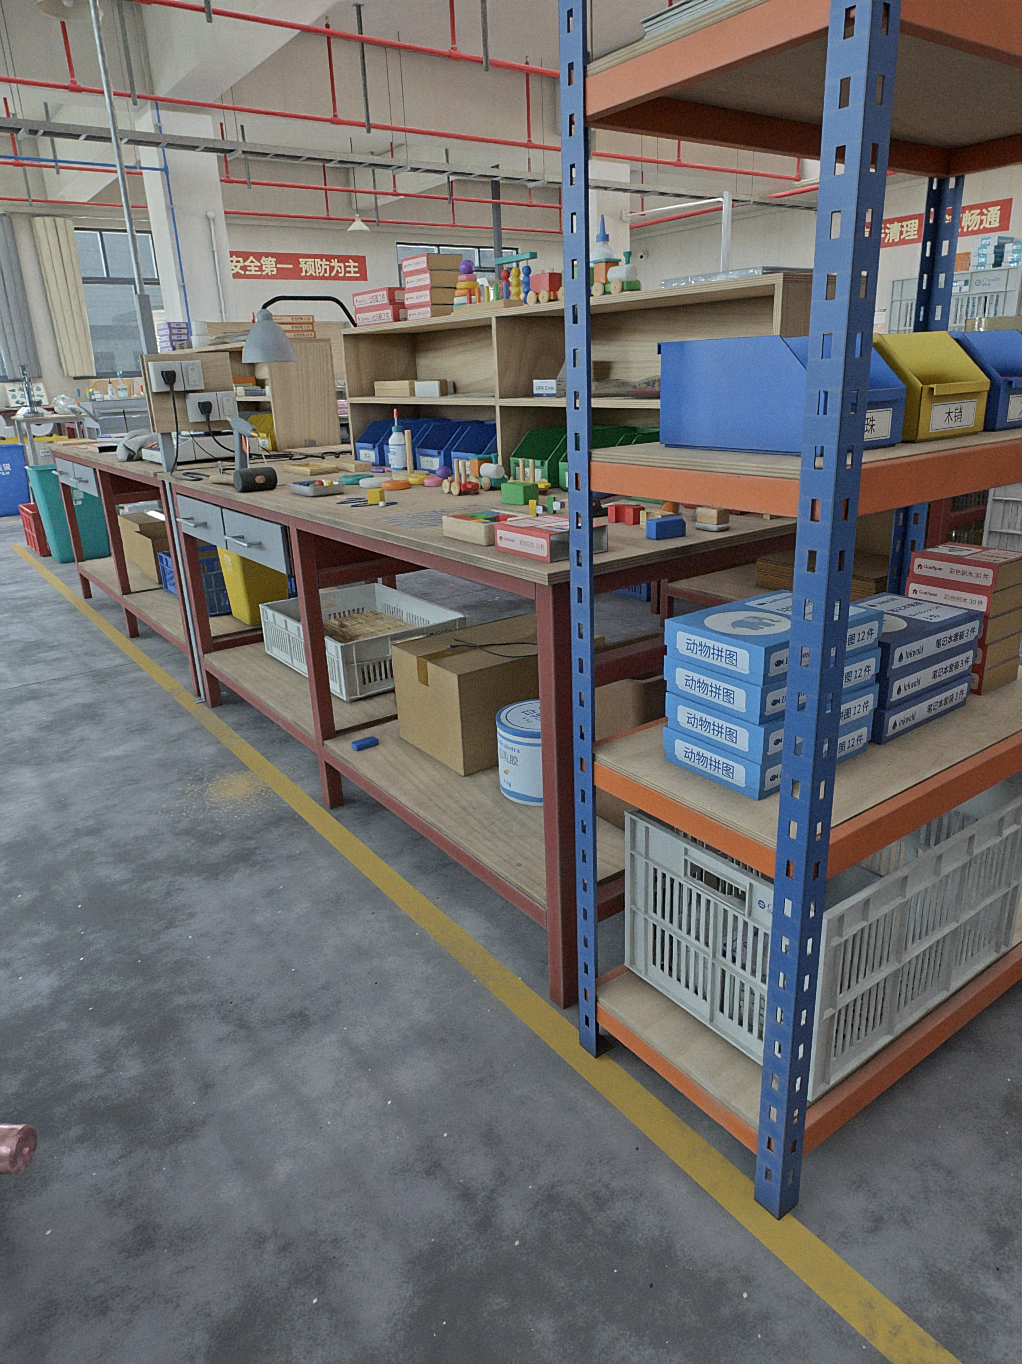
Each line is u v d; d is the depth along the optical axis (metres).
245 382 3.868
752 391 0.990
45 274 11.164
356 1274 1.097
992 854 1.419
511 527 1.355
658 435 1.902
